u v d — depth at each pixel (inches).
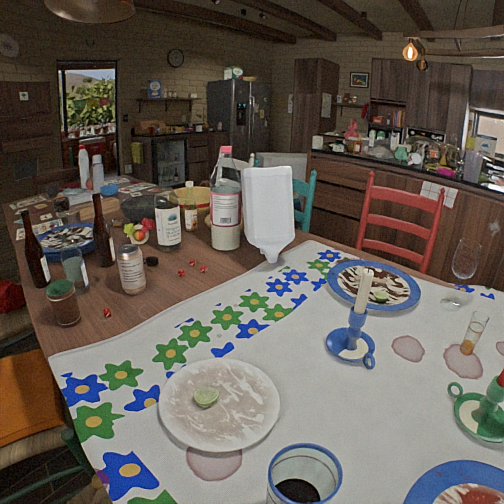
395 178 85.21
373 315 28.03
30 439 23.40
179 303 28.80
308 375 21.18
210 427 16.44
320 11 144.02
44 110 113.45
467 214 73.03
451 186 75.86
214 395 18.43
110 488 11.38
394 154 96.43
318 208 115.97
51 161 133.96
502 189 67.65
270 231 32.83
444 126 142.03
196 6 139.61
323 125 201.10
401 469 13.57
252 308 28.72
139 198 47.46
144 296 29.55
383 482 12.97
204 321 26.55
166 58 163.14
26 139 111.52
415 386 19.58
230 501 12.06
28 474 33.10
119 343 22.82
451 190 74.11
